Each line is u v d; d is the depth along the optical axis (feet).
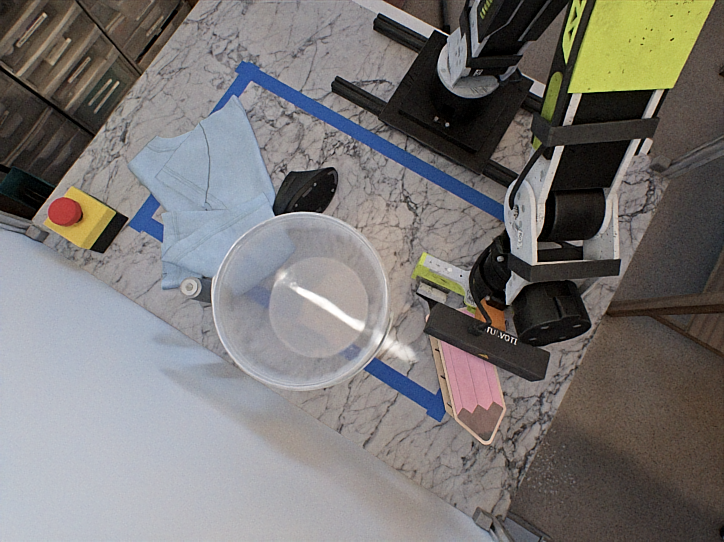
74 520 0.587
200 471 0.892
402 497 1.492
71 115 4.739
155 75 2.121
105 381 1.029
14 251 1.596
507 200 1.135
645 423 4.636
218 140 2.041
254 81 2.113
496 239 1.234
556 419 4.647
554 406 1.829
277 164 2.034
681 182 5.136
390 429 1.814
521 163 2.030
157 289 1.926
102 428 0.835
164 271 1.937
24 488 0.589
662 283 4.914
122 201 2.003
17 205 4.535
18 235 1.848
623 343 4.792
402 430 1.813
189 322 1.899
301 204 1.860
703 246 4.992
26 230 1.922
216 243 1.863
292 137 2.059
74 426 0.789
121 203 2.001
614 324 4.831
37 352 0.971
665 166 1.963
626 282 4.917
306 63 2.131
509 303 1.178
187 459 0.908
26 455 0.650
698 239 5.007
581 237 1.045
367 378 1.852
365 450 1.795
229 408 1.339
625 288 4.905
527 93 2.004
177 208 1.958
